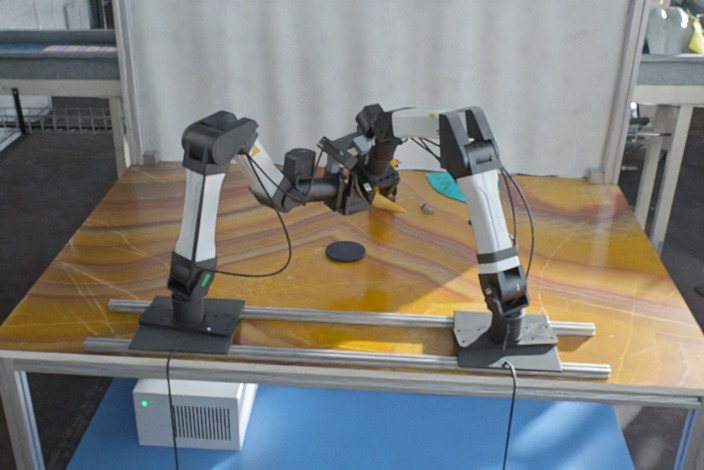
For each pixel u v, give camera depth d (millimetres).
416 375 1580
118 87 2947
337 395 2339
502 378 1569
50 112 5203
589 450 2150
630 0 2212
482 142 1580
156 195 2292
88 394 2688
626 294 1850
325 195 1833
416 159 2477
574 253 2021
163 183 2367
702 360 1627
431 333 1698
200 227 1583
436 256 1997
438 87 2359
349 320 1722
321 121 2429
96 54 2871
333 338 1677
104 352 1621
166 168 2467
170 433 2118
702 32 2906
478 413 2277
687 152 4739
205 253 1603
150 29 2343
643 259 1999
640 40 2212
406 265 1955
